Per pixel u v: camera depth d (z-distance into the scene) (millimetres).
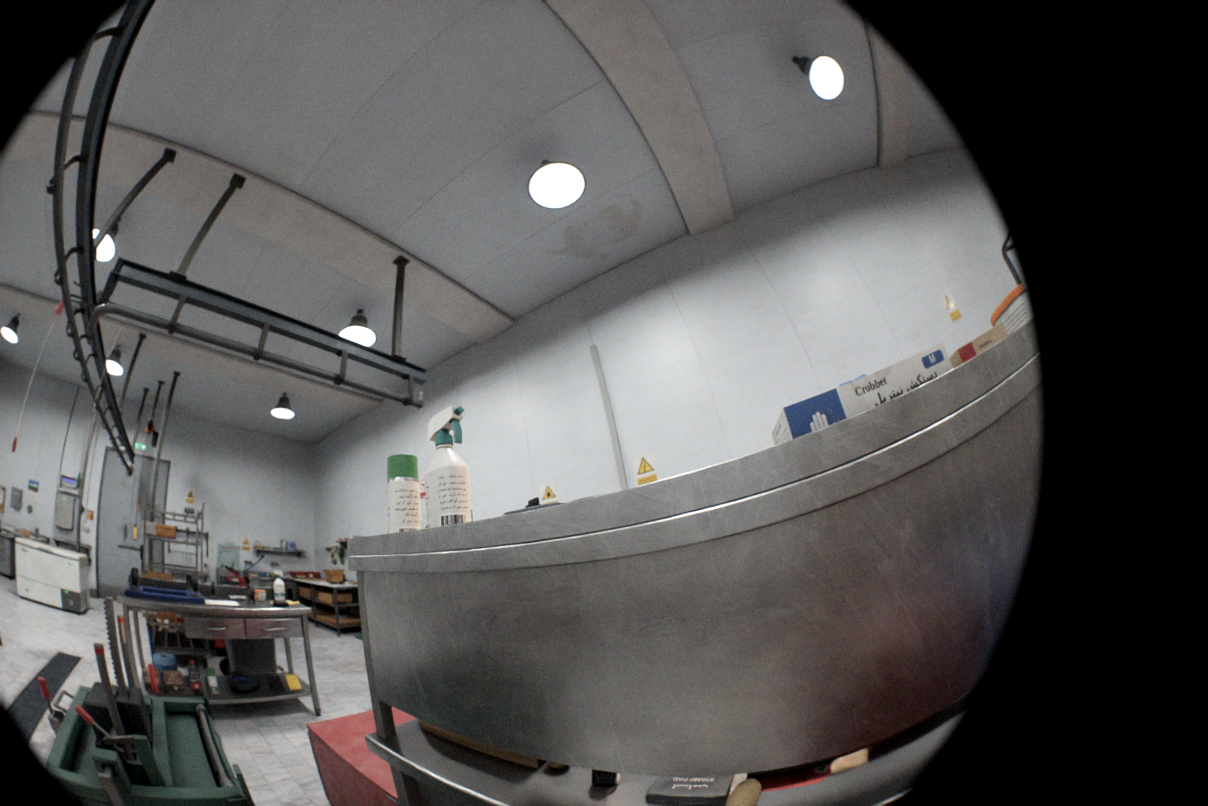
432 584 483
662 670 256
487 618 406
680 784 228
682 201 2503
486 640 399
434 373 5279
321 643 3988
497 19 1105
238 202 2043
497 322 4290
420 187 2452
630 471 3041
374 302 3779
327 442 7502
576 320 3769
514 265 3474
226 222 2182
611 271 3565
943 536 92
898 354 1393
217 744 447
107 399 2173
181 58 644
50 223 966
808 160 1661
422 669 459
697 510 266
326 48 1117
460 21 1108
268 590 2380
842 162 1459
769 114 1393
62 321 2087
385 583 558
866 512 165
